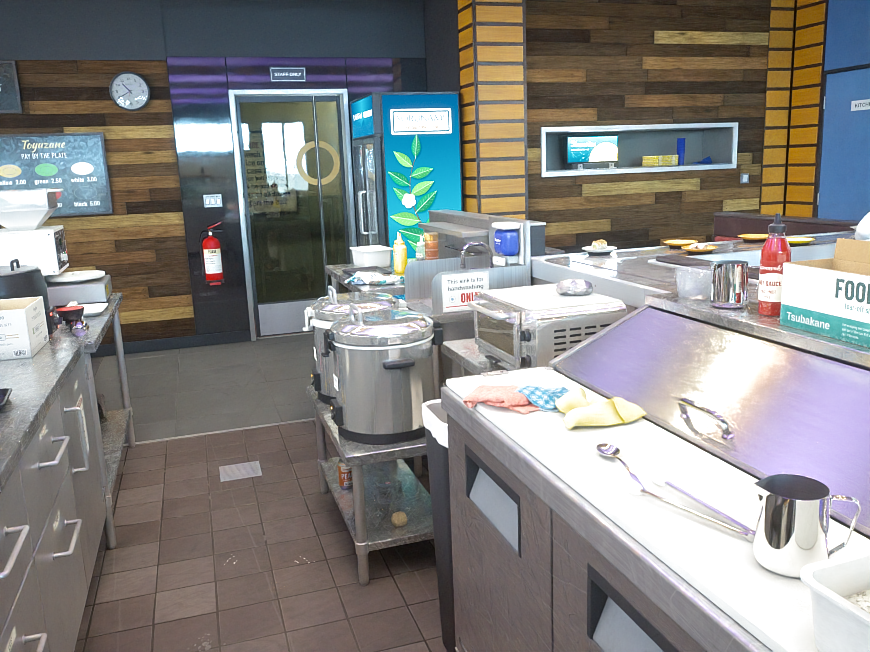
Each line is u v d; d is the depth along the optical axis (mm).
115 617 2571
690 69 6326
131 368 5897
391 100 5735
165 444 4203
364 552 2667
